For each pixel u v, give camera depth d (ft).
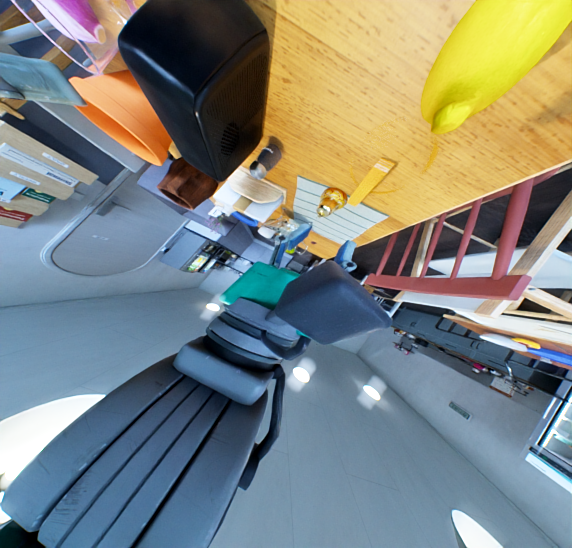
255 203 1.291
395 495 3.887
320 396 6.461
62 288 4.946
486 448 6.402
